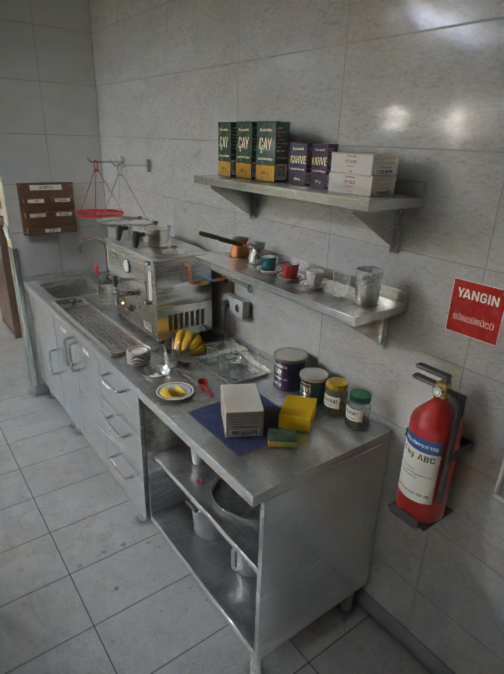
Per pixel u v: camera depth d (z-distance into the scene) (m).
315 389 1.839
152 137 2.709
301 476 1.483
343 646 1.897
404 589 1.843
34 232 3.191
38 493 2.648
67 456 2.960
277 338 2.162
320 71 1.659
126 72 2.800
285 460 1.535
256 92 1.942
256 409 1.620
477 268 1.356
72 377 2.831
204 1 2.090
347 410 1.707
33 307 3.294
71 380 2.865
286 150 1.718
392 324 1.633
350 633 1.948
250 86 1.963
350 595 2.007
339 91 1.612
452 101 1.316
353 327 1.556
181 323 2.364
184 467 2.079
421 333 1.548
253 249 1.983
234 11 1.949
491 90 1.231
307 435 1.669
